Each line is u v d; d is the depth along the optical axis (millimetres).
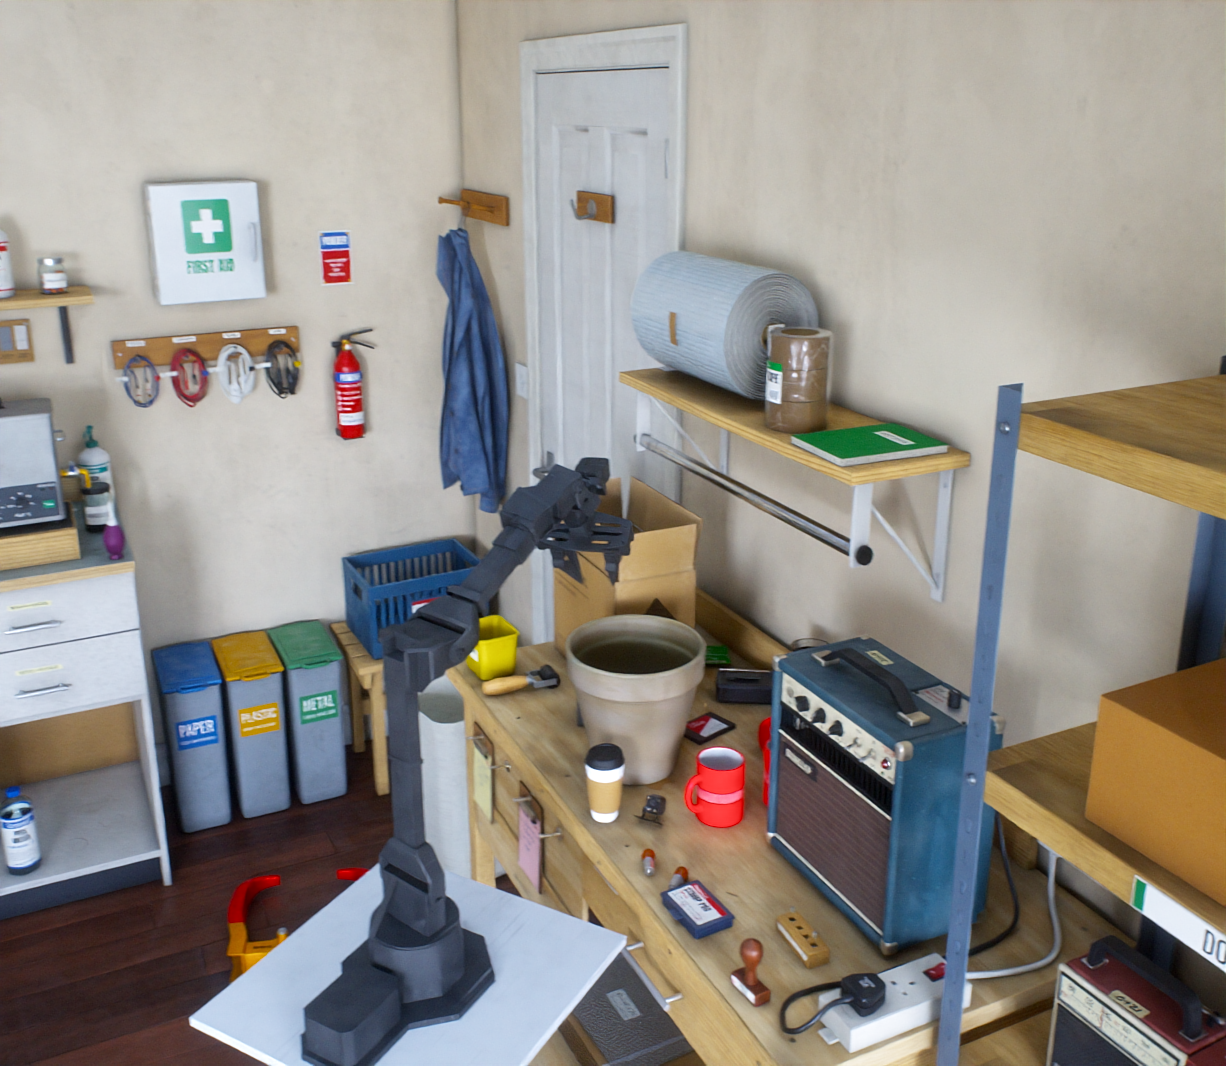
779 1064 1517
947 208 1913
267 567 3986
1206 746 1172
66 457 3634
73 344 3561
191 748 3679
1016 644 1899
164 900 3442
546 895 2307
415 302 3967
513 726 2333
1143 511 1645
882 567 2183
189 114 3533
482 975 1667
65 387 3582
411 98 3792
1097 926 1761
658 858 1926
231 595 3959
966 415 1935
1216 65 1462
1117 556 1695
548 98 3237
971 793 1434
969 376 1917
